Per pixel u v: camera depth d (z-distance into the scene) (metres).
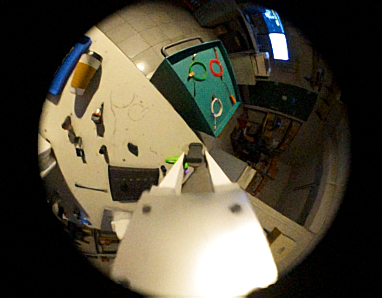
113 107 0.150
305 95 0.584
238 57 0.842
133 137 0.224
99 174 0.166
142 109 0.211
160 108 0.246
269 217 0.673
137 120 0.214
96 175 0.158
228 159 1.675
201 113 0.358
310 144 1.050
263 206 0.824
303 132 1.140
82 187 0.109
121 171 0.207
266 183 2.580
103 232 0.616
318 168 0.609
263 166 2.970
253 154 3.874
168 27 0.353
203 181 1.573
